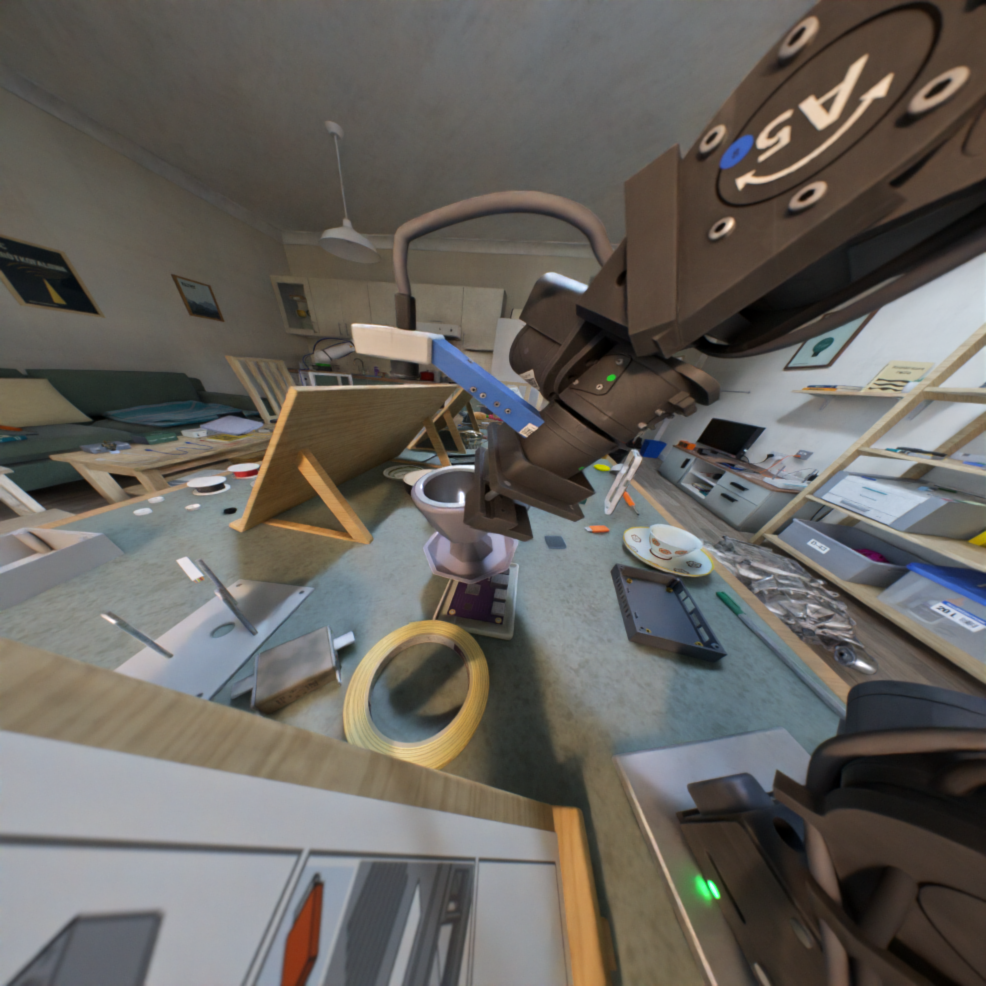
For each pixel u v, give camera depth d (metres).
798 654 0.263
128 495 1.468
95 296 1.786
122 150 1.753
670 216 0.076
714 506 1.880
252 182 2.050
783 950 0.100
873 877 0.076
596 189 1.797
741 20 0.937
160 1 1.029
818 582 0.933
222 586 0.239
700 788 0.138
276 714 0.183
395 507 0.473
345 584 0.297
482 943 0.080
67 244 1.643
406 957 0.064
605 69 1.117
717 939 0.116
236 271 2.541
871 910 0.074
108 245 1.792
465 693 0.205
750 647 0.266
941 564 1.094
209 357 2.481
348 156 1.709
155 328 2.095
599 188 1.786
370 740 0.164
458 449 0.827
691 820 0.140
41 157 1.504
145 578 0.282
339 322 3.000
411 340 0.113
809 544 1.304
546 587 0.320
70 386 1.604
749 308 0.111
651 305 0.085
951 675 0.865
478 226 2.367
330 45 1.121
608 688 0.218
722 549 1.106
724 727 0.199
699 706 0.211
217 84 1.327
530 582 0.325
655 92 1.186
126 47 1.199
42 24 1.141
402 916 0.066
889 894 0.071
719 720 0.203
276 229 2.733
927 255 0.059
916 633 0.906
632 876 0.134
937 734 0.079
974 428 1.065
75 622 0.231
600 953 0.105
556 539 0.409
